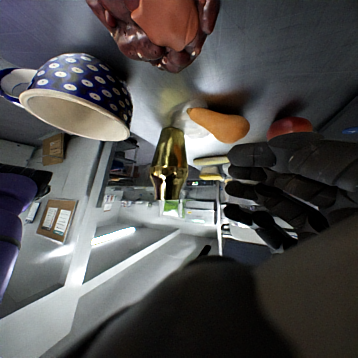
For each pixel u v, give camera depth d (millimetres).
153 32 90
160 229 3264
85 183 1197
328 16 96
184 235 2854
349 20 98
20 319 680
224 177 836
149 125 256
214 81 153
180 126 258
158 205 3510
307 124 189
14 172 258
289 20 99
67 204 1194
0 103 1102
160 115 222
